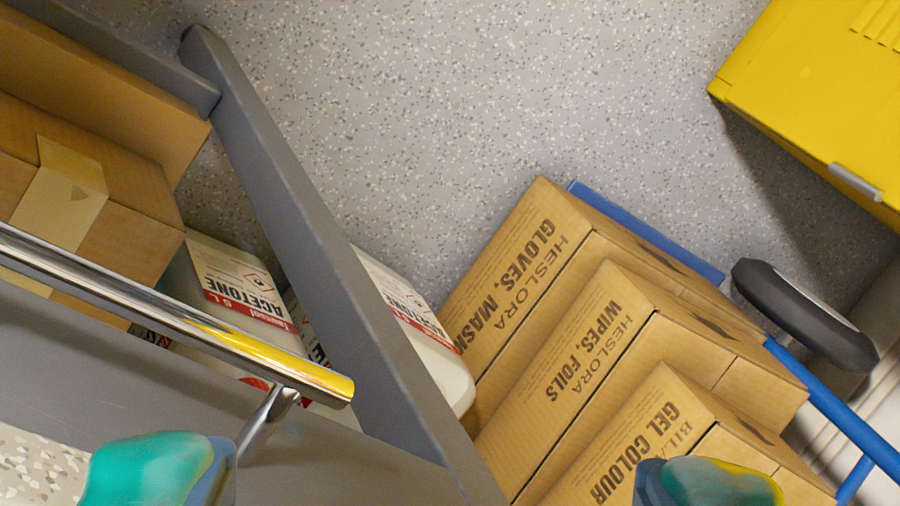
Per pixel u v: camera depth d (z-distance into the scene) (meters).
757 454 1.129
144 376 0.429
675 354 1.191
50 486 0.291
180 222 0.841
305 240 0.766
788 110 1.232
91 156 0.851
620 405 1.198
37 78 0.872
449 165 1.323
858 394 1.565
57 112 0.888
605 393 1.185
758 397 1.255
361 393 0.640
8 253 0.352
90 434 0.373
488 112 1.309
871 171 1.116
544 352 1.271
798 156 1.372
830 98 1.194
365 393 0.637
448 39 1.255
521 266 1.307
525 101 1.318
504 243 1.350
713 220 1.478
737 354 1.225
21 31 0.854
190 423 0.420
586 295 1.253
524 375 1.283
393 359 0.639
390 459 0.503
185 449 0.112
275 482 0.422
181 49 1.135
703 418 1.111
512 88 1.305
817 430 1.584
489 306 1.321
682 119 1.395
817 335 1.361
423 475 0.510
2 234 0.351
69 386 0.391
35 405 0.368
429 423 0.588
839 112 1.177
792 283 1.428
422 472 0.512
